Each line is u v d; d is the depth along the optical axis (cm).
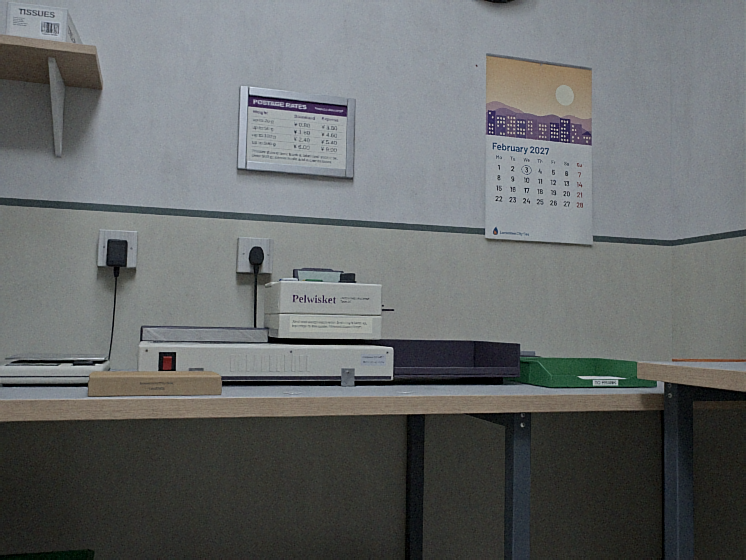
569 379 142.2
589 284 207.9
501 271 200.0
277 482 178.9
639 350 211.6
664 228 216.5
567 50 210.0
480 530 193.9
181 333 147.8
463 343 166.4
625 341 210.4
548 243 204.7
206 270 176.6
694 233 207.9
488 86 201.5
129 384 110.8
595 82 212.2
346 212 187.8
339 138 187.1
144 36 175.4
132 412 108.6
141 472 169.8
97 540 166.2
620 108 214.3
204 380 114.4
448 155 197.2
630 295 211.8
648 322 213.1
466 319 196.1
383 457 187.2
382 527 186.1
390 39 194.1
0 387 120.1
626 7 216.9
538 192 203.9
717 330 198.1
